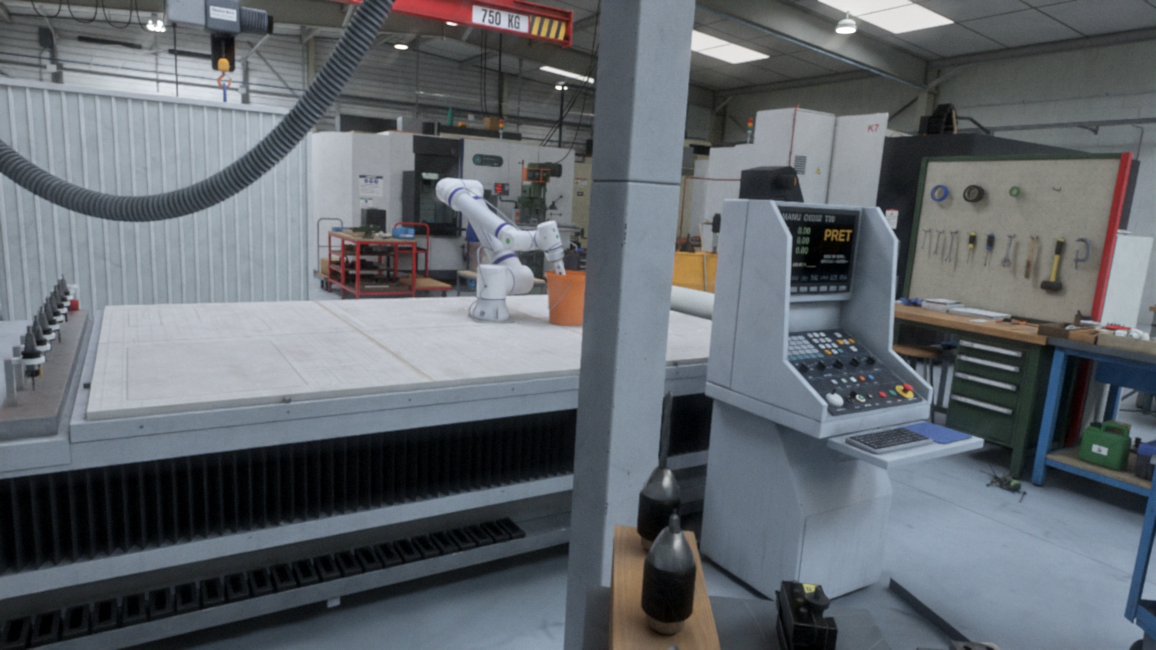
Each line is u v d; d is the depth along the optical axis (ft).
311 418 7.626
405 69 60.811
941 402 18.413
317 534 7.911
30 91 14.639
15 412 6.586
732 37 45.921
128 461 6.802
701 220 42.877
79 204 5.369
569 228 34.857
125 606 7.027
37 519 6.589
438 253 36.539
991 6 35.458
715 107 61.902
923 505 12.198
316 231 36.546
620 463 4.364
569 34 21.038
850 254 9.426
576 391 9.361
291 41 55.914
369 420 7.965
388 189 34.649
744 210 8.620
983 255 15.730
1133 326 14.806
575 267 33.905
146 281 16.306
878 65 43.155
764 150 26.775
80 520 6.852
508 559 9.595
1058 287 14.347
